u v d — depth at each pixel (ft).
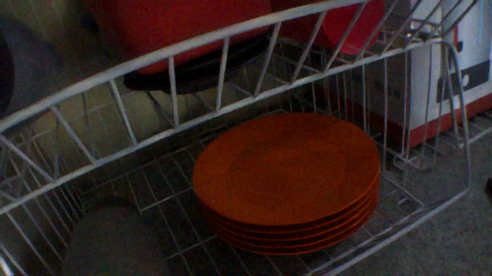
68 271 0.726
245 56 0.842
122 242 0.811
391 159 1.528
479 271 0.994
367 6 0.822
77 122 1.799
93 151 0.716
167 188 1.776
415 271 1.076
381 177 1.455
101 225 0.923
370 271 1.129
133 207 1.327
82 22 1.208
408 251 1.142
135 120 1.919
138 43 0.611
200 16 0.618
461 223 1.158
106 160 0.673
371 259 1.163
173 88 0.543
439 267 1.057
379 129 1.598
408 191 1.352
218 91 0.622
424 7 1.077
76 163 1.922
